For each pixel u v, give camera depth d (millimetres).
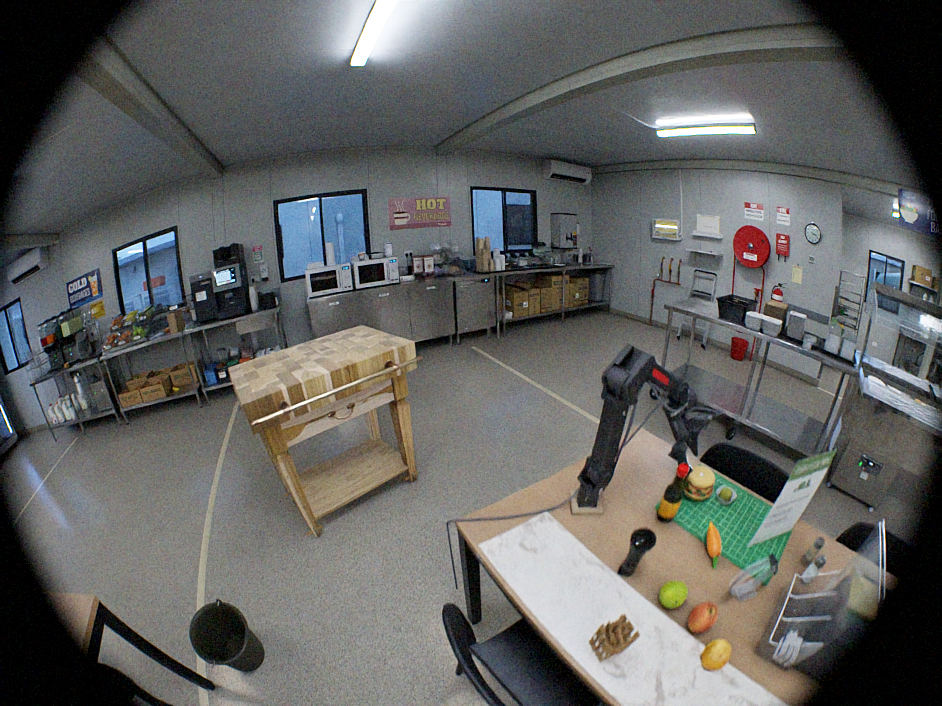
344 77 1576
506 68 1680
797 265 2373
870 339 2424
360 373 1461
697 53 858
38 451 1172
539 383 3182
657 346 3951
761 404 1946
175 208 2479
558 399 2858
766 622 293
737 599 393
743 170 2655
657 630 410
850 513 786
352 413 1527
